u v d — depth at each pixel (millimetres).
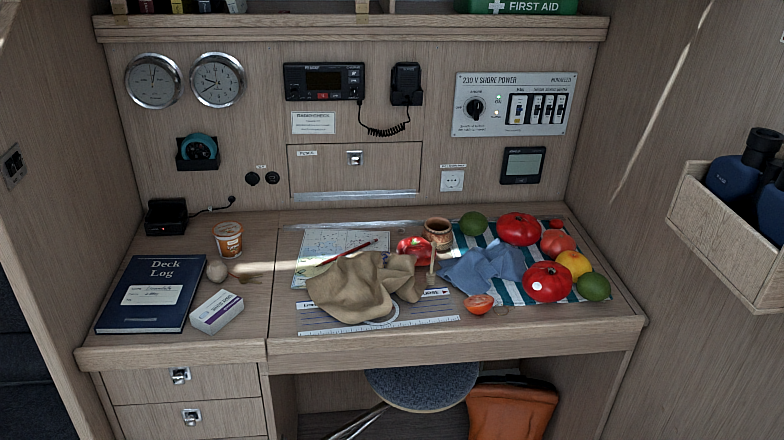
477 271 1219
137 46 1182
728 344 904
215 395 1120
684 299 1017
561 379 1542
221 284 1185
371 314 1065
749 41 833
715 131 918
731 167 781
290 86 1249
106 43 1170
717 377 932
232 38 1167
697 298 980
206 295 1154
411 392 1357
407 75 1251
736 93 865
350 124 1337
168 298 1115
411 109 1334
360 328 1082
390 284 1095
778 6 774
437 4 1409
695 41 958
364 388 1868
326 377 1817
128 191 1304
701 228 816
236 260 1258
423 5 1393
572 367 1467
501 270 1209
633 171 1175
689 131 985
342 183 1422
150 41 1151
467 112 1337
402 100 1282
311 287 1168
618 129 1230
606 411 1303
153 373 1067
